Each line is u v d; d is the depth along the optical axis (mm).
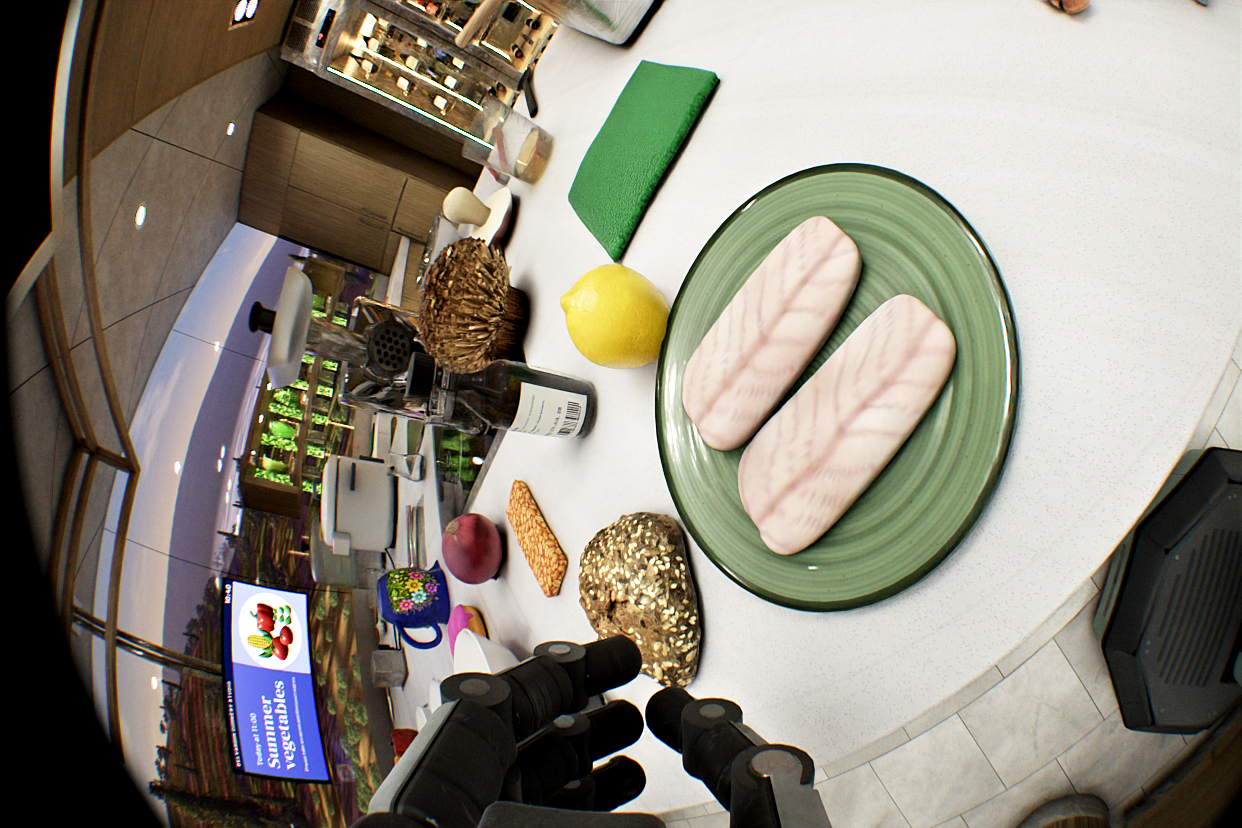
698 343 257
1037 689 532
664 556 224
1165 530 340
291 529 1275
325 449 1723
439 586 537
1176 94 84
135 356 684
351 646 1153
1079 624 520
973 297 148
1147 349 98
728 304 235
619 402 318
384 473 1003
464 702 58
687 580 222
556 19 670
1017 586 118
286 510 1274
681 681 202
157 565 491
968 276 150
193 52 597
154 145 584
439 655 559
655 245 330
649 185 335
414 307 2572
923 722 693
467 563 358
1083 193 126
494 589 419
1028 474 128
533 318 466
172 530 659
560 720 90
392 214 2838
